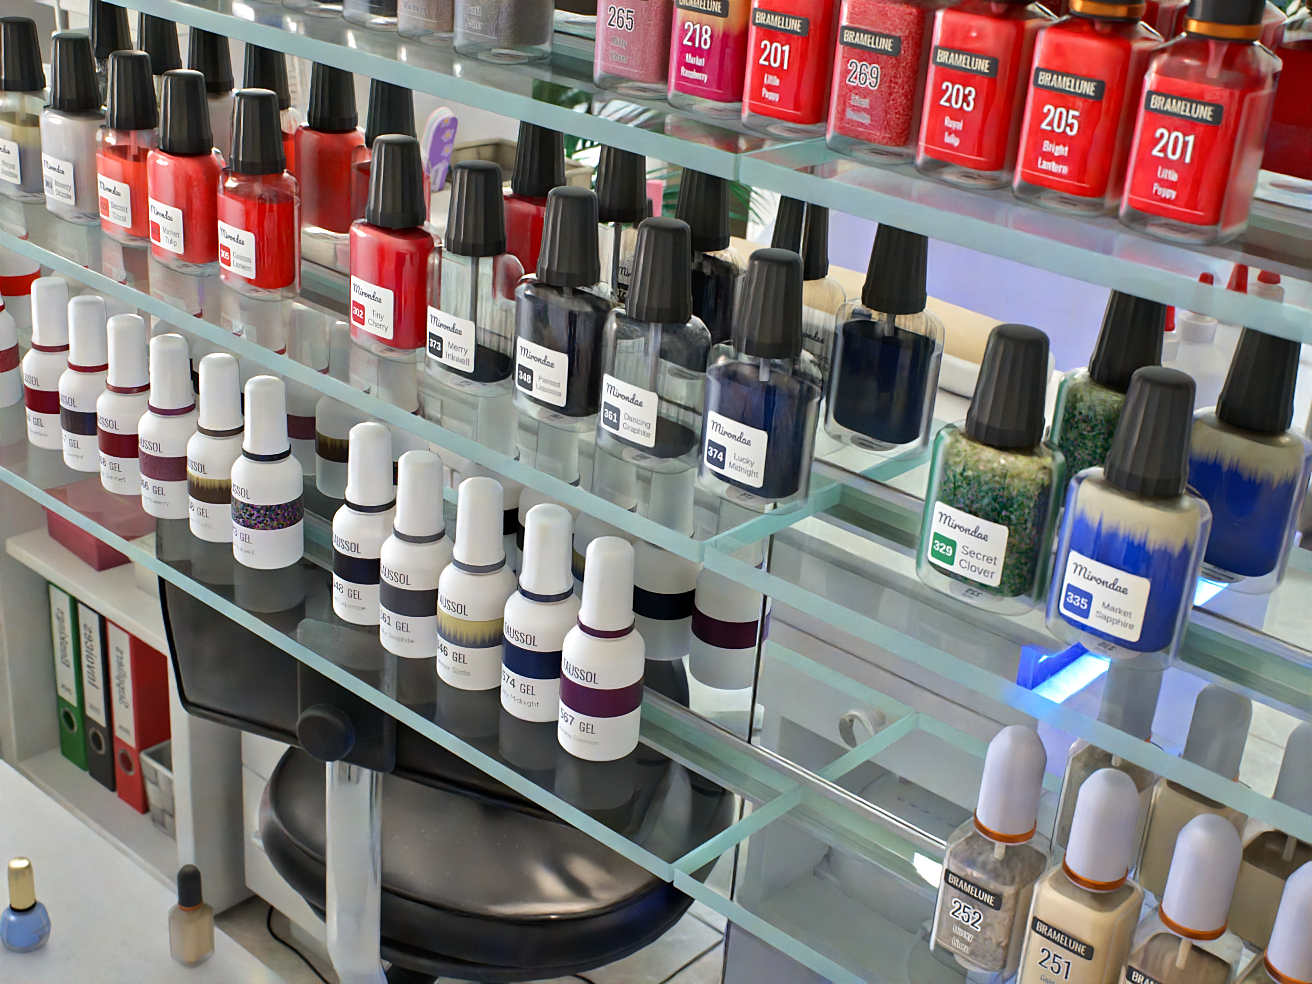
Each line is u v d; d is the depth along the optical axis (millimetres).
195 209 713
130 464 797
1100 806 493
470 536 650
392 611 682
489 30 567
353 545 696
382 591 684
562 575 637
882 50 469
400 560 673
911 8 490
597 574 609
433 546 676
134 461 797
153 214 725
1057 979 515
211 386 744
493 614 658
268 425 727
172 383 764
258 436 729
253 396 722
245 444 734
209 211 716
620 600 613
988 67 449
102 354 809
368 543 695
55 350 828
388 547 678
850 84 481
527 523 632
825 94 497
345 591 706
